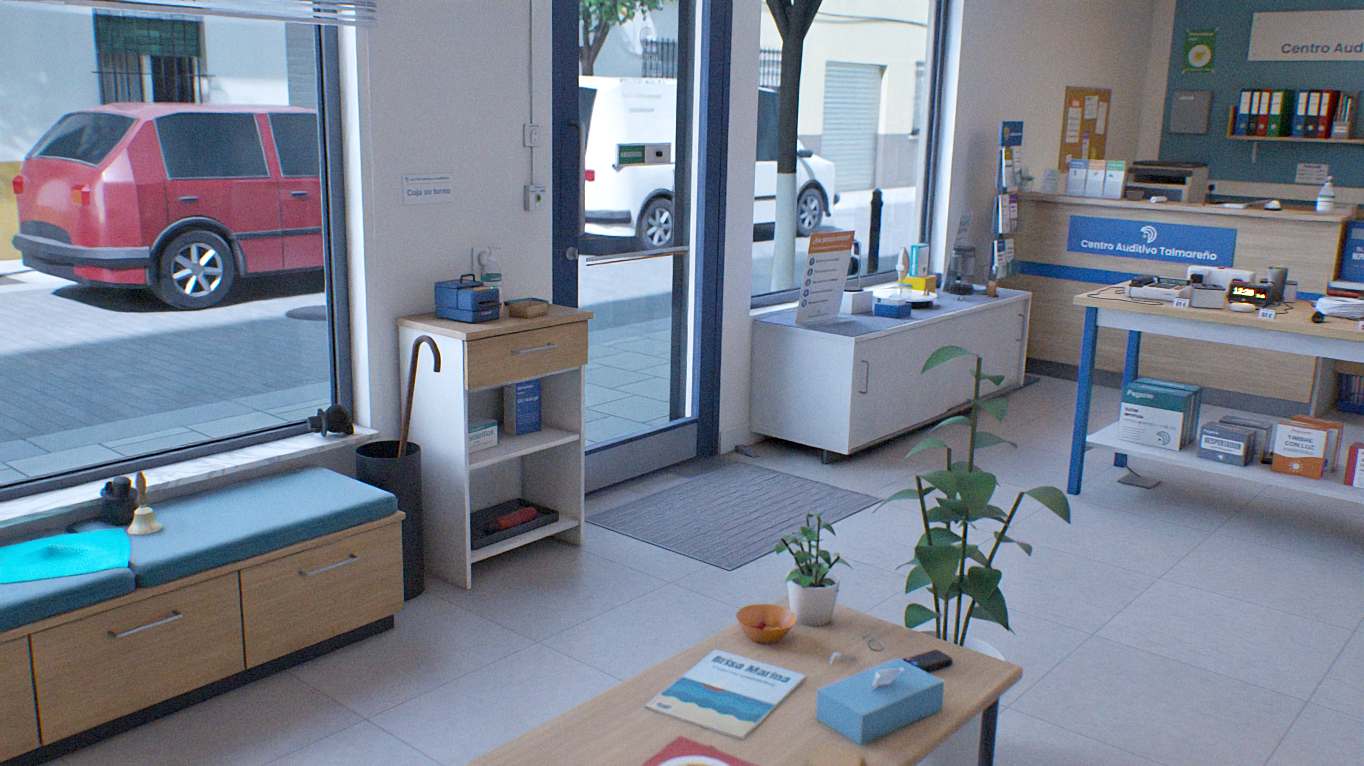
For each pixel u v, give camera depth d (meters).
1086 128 7.891
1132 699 3.192
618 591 3.815
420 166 3.805
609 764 1.997
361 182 3.645
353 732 2.937
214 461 3.440
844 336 5.034
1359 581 4.037
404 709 3.053
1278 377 6.159
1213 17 8.226
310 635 3.222
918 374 5.510
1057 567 4.099
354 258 3.732
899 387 5.389
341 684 3.174
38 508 3.024
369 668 3.266
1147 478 5.083
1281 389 6.158
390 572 3.400
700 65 4.856
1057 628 3.618
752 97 5.078
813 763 1.996
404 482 3.618
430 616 3.600
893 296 5.502
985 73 6.684
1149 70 8.563
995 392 6.236
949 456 2.881
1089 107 7.868
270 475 3.512
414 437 3.860
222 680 3.102
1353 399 6.296
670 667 2.343
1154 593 3.897
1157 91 8.549
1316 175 7.957
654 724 2.128
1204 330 4.439
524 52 4.060
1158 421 4.790
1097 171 6.692
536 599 3.740
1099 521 4.567
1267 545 4.354
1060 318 6.886
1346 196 7.820
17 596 2.639
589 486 4.691
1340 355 4.150
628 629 3.543
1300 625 3.679
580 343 3.991
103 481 3.243
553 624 3.565
